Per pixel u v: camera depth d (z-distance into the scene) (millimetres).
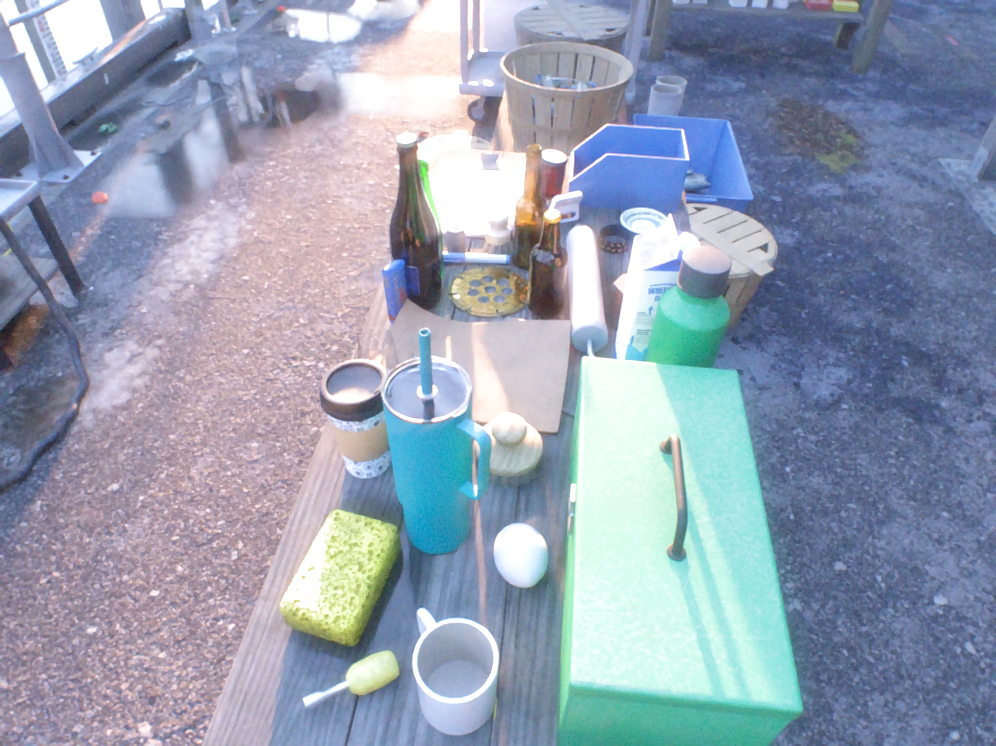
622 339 1008
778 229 2932
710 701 550
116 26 4249
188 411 2120
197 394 2173
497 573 816
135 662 1557
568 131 2289
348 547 781
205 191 3087
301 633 758
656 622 597
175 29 4360
